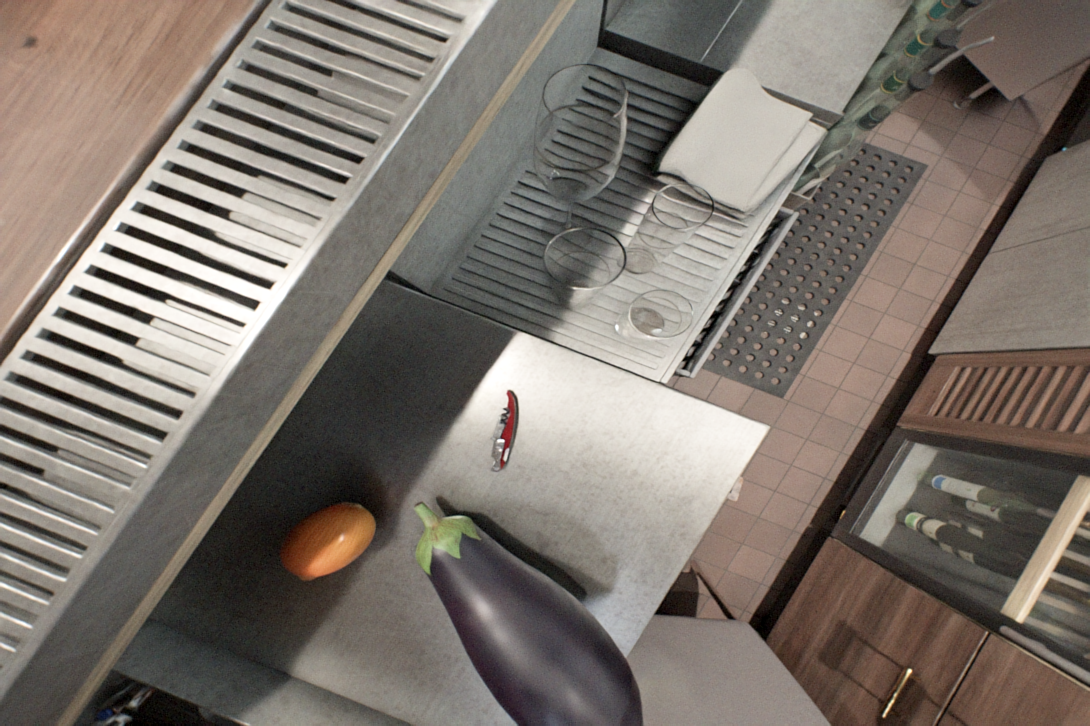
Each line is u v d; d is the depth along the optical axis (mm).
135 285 166
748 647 783
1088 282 868
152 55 143
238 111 162
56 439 139
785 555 1174
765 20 467
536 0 168
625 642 333
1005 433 839
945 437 948
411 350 347
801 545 1175
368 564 337
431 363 347
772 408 1199
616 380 346
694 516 339
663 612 1164
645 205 457
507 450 336
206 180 167
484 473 341
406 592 335
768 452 1191
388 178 150
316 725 308
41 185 140
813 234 1220
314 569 263
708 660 737
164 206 144
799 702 655
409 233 188
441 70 143
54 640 137
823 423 1196
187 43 143
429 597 335
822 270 1220
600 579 336
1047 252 994
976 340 1025
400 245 187
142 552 151
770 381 1194
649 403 345
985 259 1152
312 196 175
